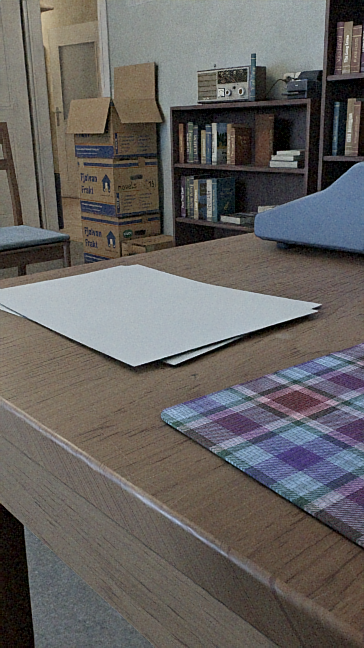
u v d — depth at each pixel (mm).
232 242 669
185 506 207
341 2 2459
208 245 656
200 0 3309
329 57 2482
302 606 165
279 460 230
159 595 298
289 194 3113
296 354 341
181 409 273
